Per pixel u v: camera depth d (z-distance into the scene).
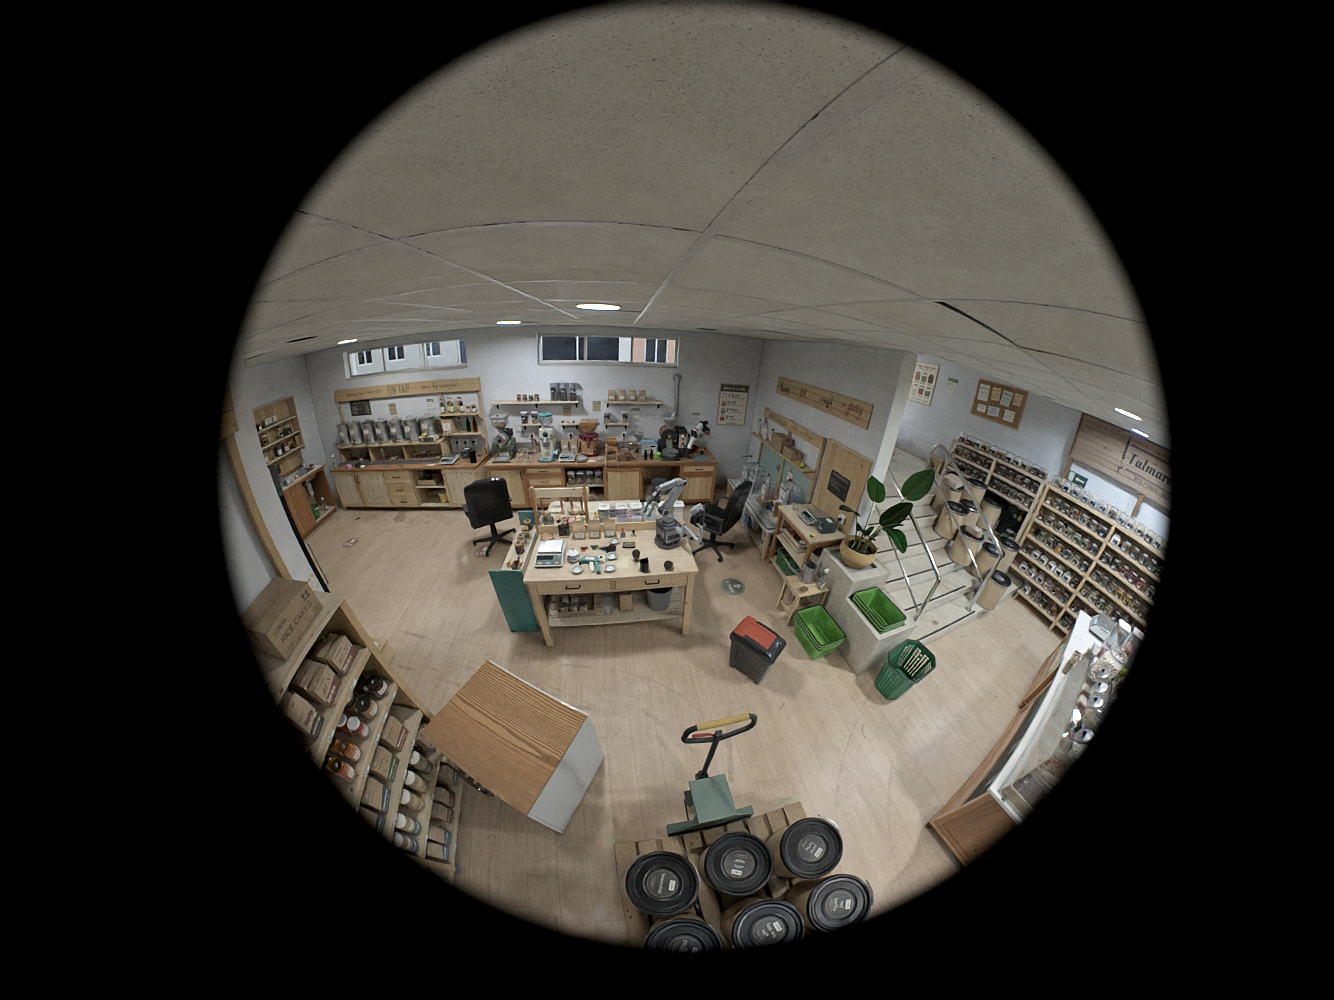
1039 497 2.912
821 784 1.547
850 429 3.038
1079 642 1.452
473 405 4.123
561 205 0.353
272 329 0.598
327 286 0.436
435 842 0.768
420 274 0.601
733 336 4.770
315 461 3.432
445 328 3.227
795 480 4.086
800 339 3.549
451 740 1.048
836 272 0.598
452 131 0.141
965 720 1.788
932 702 2.034
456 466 3.987
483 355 3.997
